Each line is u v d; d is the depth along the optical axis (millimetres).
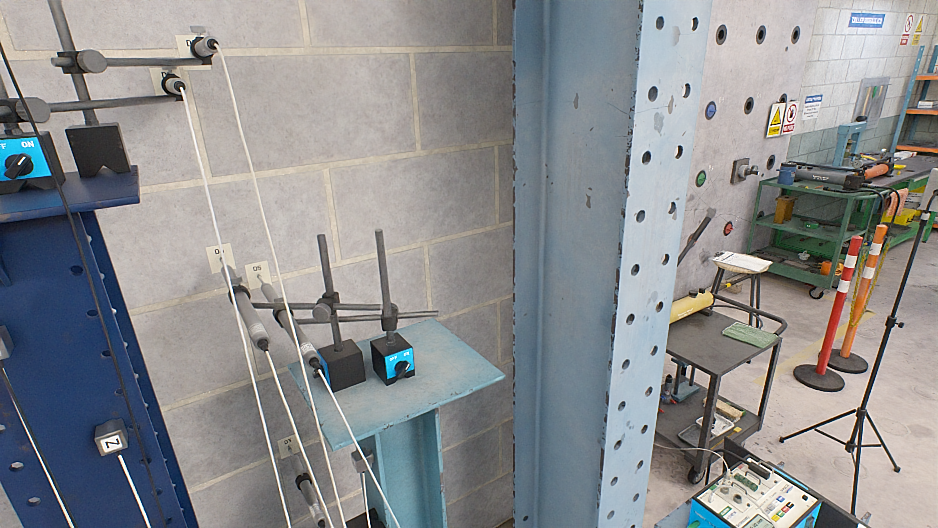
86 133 558
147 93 747
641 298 914
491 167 1134
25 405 507
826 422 2302
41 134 501
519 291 1156
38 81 677
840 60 4352
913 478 2273
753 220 4210
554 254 1119
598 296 1029
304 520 1144
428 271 1126
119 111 735
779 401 2814
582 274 1055
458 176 1093
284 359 997
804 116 4291
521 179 1059
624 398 986
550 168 1064
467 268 1184
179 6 737
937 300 3884
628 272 869
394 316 754
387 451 849
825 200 5035
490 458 1443
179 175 802
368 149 962
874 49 4633
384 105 953
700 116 3499
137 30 718
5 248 462
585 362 1114
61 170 547
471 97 1051
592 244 1009
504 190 1175
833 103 4512
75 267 597
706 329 2319
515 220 1084
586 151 964
